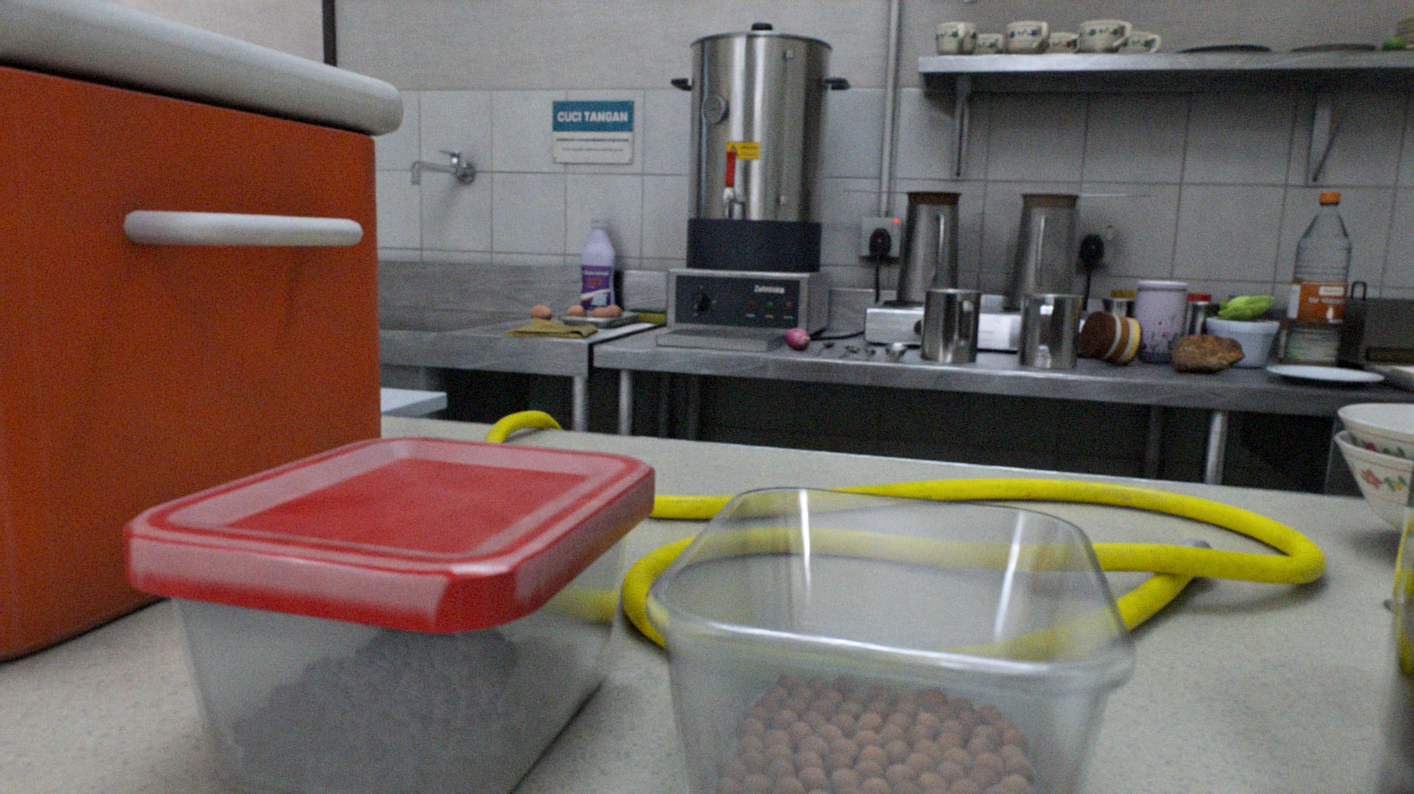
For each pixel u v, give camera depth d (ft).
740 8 7.387
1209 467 5.285
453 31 7.985
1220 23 6.611
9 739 0.947
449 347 6.196
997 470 2.232
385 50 8.159
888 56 7.103
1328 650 1.267
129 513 1.231
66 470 1.139
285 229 1.303
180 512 0.859
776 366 5.686
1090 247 6.816
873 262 7.399
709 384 7.864
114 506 1.208
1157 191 6.842
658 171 7.710
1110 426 7.148
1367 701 1.124
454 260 8.262
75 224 1.127
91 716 0.996
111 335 1.186
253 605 0.774
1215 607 1.408
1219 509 1.812
